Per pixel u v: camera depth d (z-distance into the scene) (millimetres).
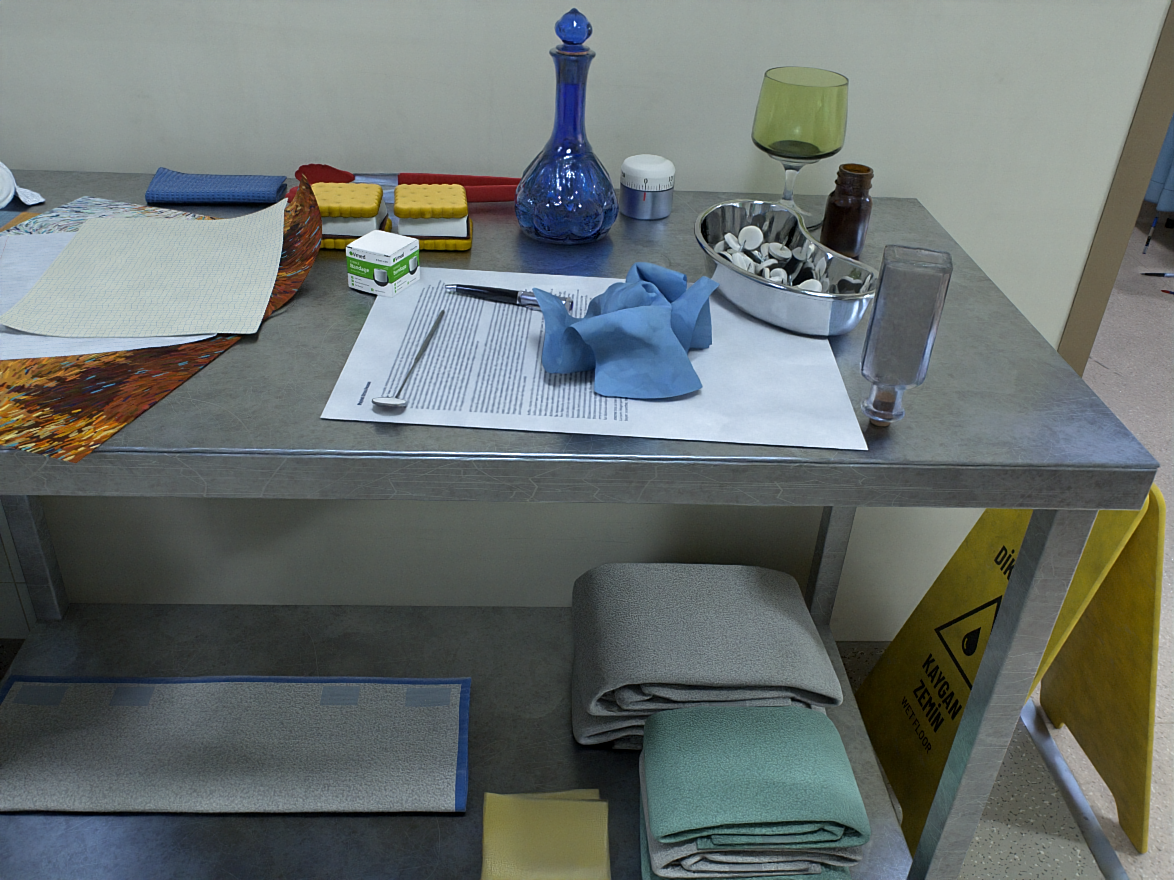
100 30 1188
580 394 854
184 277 1004
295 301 978
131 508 1539
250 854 1219
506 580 1642
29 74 1210
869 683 1647
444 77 1231
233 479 778
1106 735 1519
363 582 1632
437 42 1210
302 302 977
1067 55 1248
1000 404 875
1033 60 1249
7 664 1688
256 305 961
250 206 1179
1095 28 1232
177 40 1197
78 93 1223
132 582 1613
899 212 1264
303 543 1587
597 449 787
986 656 993
